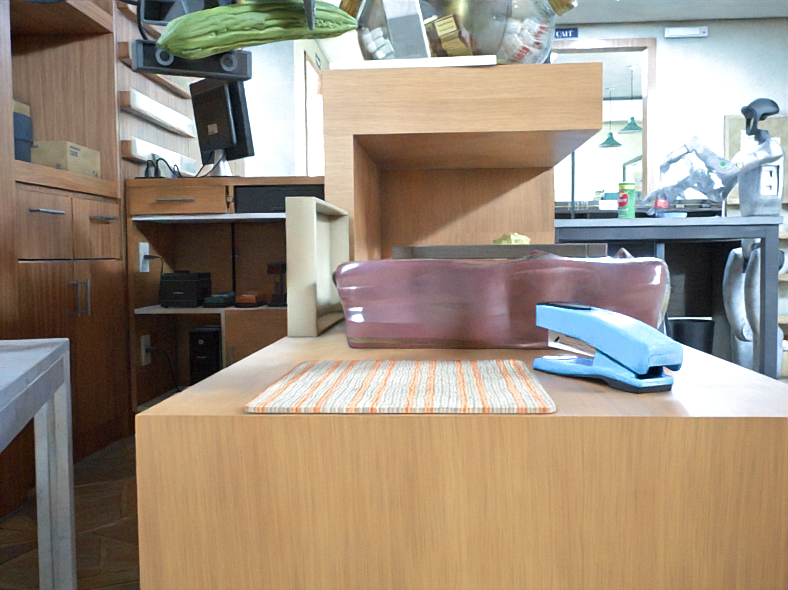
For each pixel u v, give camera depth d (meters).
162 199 2.904
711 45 5.635
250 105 5.878
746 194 3.173
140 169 3.140
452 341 0.799
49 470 0.992
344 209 1.263
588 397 0.529
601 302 0.770
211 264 3.439
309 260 0.932
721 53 5.634
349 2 1.470
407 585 0.481
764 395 0.529
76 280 2.524
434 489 0.477
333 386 0.561
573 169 3.937
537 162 1.676
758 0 5.207
